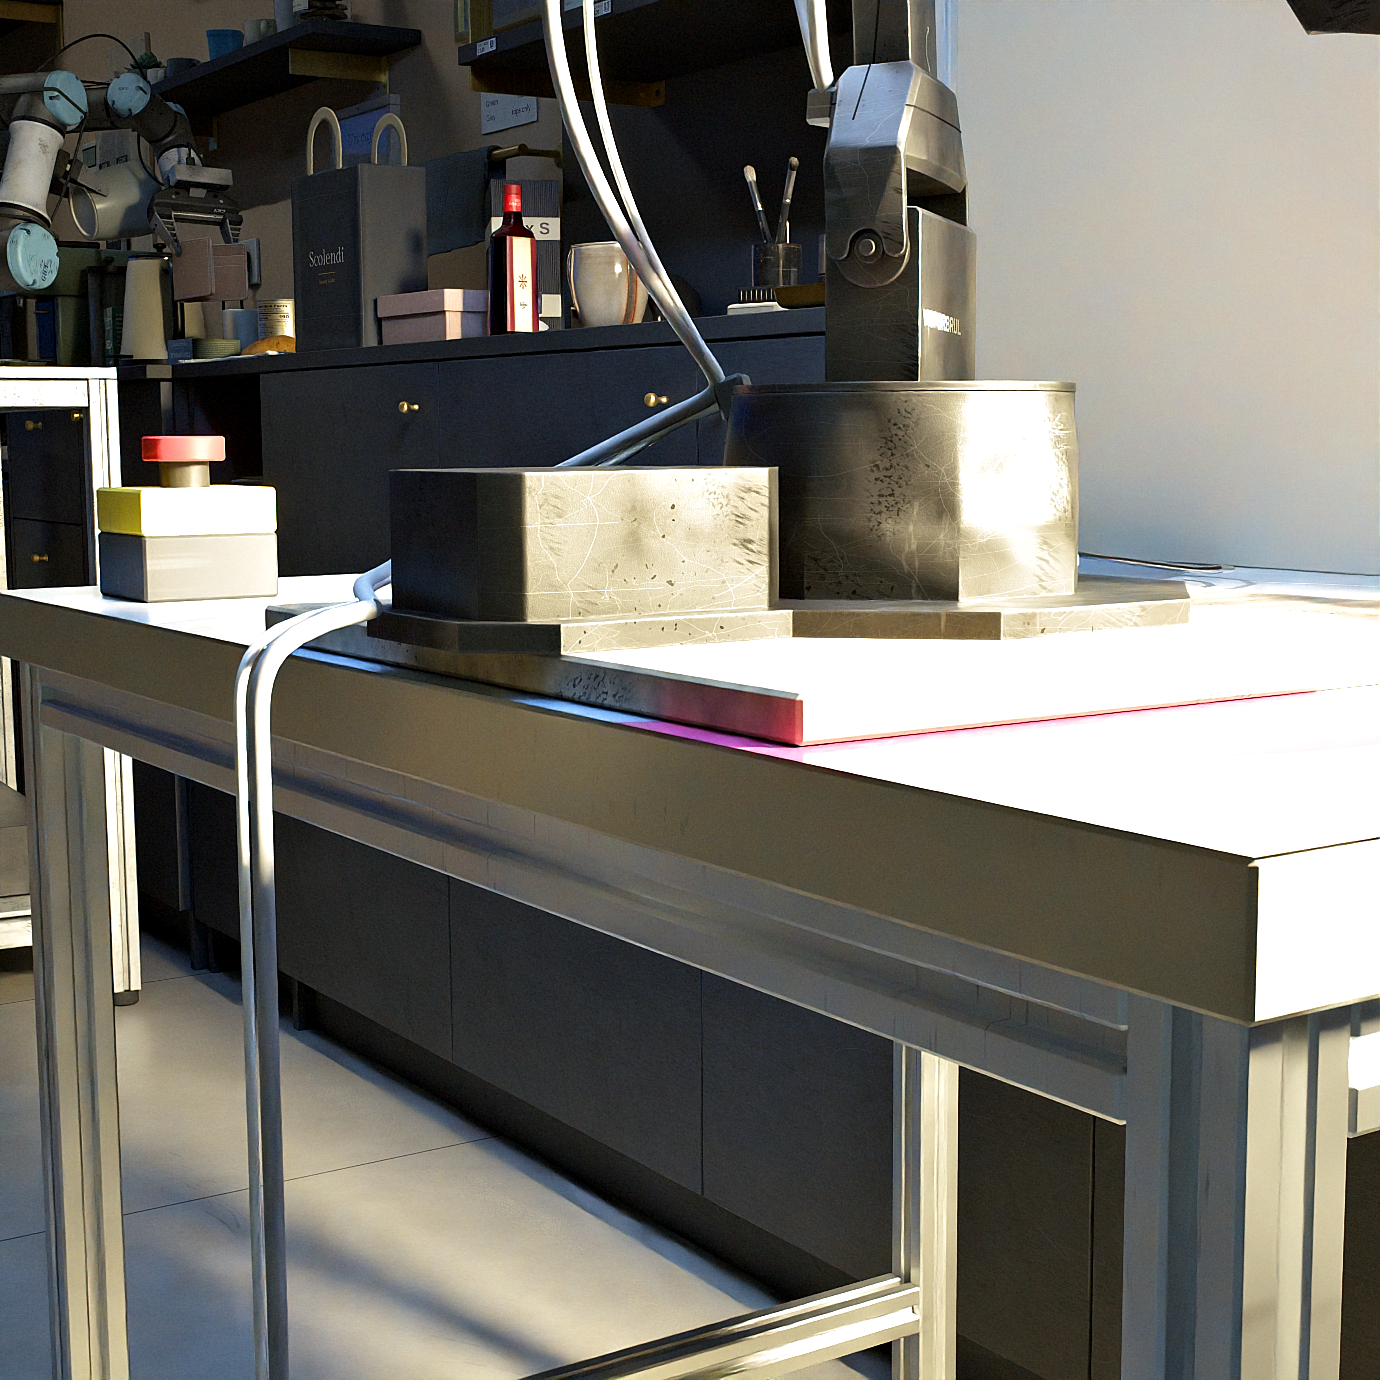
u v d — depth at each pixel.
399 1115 2.500
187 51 4.178
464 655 0.684
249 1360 1.841
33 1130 2.454
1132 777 0.487
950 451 0.703
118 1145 1.122
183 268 3.128
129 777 2.949
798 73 2.495
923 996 0.502
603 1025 2.125
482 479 0.638
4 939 2.888
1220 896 0.403
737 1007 1.920
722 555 0.678
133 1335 1.893
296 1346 1.868
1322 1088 0.429
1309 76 1.155
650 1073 2.056
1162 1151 0.436
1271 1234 0.425
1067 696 0.584
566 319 2.986
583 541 0.649
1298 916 0.404
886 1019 0.509
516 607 0.641
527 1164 2.329
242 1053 2.754
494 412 2.223
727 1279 2.010
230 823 3.002
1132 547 1.292
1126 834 0.424
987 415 0.707
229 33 3.849
